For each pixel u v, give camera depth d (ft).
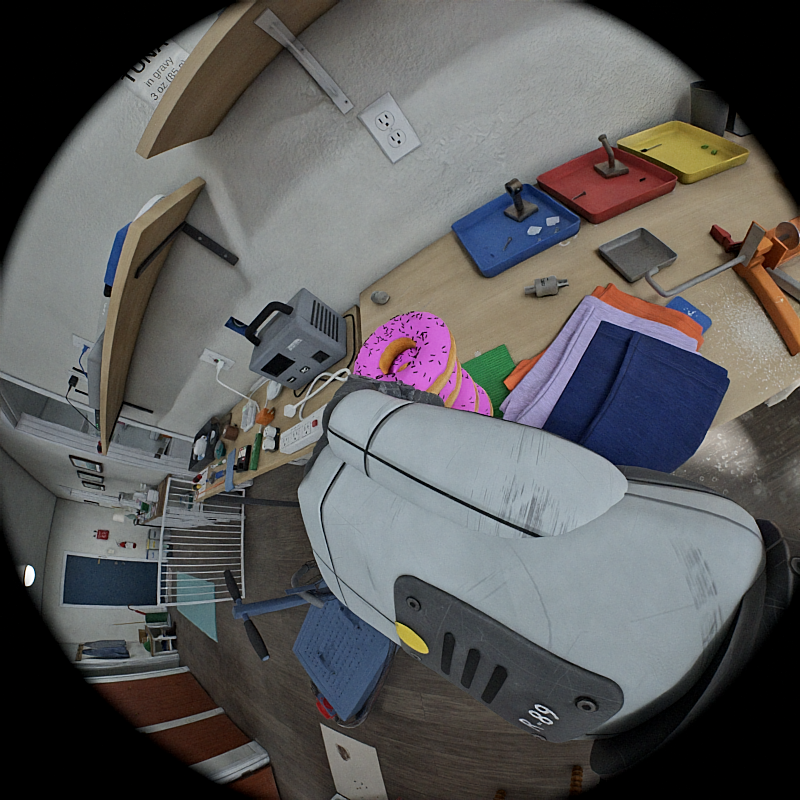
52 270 0.930
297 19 0.418
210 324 2.014
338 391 0.229
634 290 0.873
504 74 0.818
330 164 1.200
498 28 0.590
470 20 0.563
